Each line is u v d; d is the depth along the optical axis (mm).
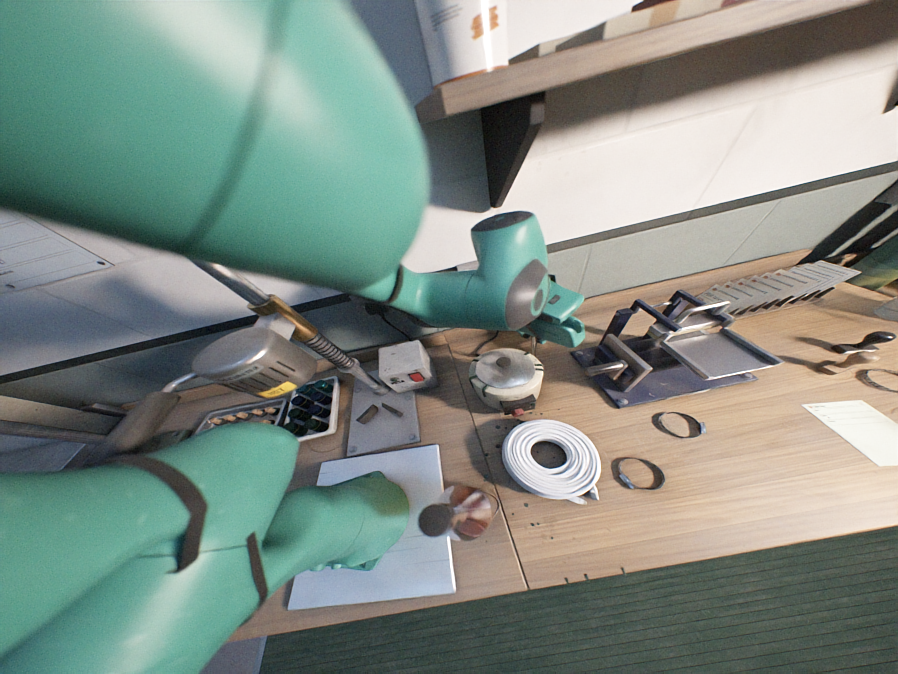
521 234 251
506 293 243
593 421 518
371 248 91
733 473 411
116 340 595
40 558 103
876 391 457
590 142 407
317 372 800
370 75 63
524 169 425
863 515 349
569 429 468
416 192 89
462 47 239
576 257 611
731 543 354
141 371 705
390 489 461
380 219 83
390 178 77
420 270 567
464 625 861
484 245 261
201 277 495
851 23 338
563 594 869
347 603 380
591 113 375
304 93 52
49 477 126
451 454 526
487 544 407
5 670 127
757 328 604
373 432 588
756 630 741
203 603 166
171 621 153
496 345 736
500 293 245
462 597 368
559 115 370
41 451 749
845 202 603
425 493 471
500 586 368
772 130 437
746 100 393
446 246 526
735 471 412
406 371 565
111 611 144
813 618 737
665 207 533
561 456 481
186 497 159
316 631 922
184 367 721
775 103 403
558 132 388
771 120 423
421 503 460
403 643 859
